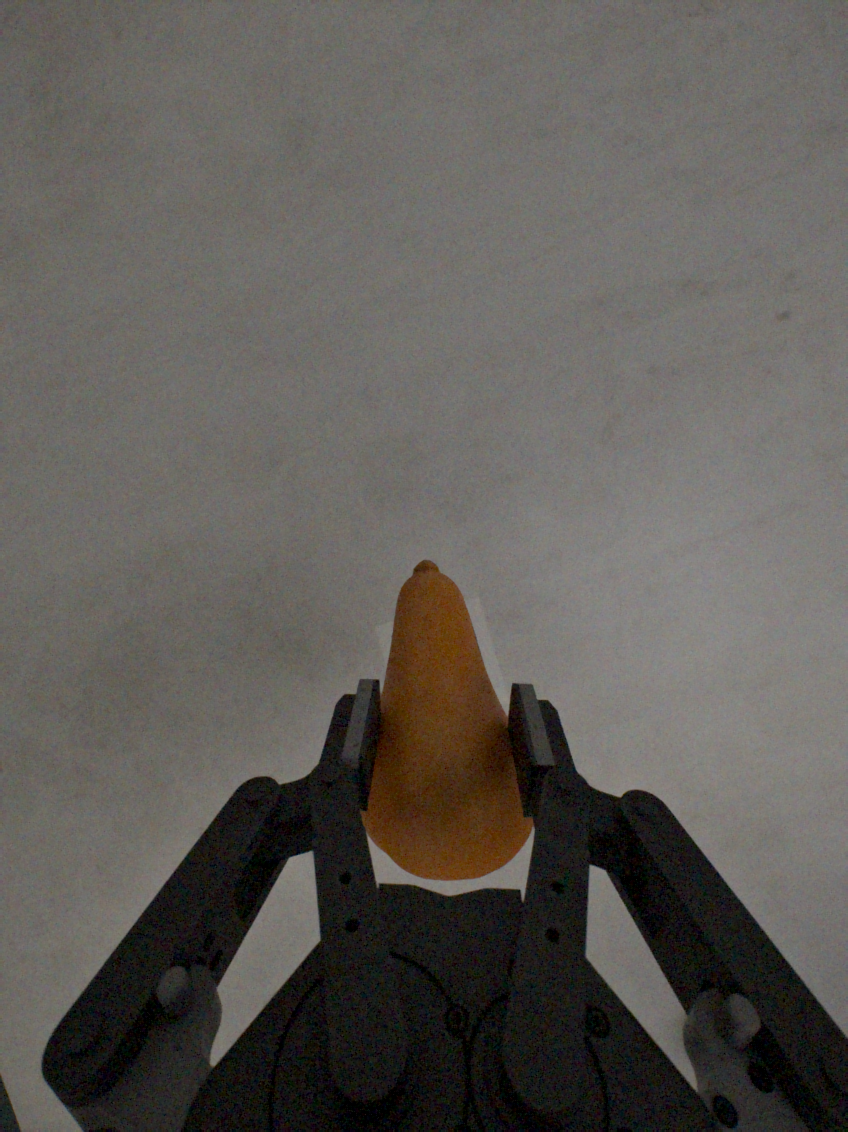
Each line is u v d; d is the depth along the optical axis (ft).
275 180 1.215
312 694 1.297
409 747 0.512
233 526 1.286
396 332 1.211
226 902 0.339
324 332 1.229
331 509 1.258
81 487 1.320
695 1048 0.286
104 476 1.312
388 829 0.493
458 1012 0.271
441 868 0.481
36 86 1.258
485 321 1.189
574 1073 0.230
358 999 0.255
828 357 1.121
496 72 1.149
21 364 1.313
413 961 0.293
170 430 1.285
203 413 1.274
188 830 1.359
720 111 1.109
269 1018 0.271
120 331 1.280
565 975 0.272
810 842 1.198
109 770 1.370
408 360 1.213
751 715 1.191
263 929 1.357
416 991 0.280
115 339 1.283
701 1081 0.277
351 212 1.202
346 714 0.503
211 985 0.300
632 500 1.184
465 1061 0.253
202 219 1.239
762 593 1.169
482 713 0.550
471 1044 0.259
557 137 1.145
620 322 1.159
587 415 1.181
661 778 1.222
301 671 1.295
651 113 1.123
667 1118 0.236
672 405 1.160
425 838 0.474
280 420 1.255
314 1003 0.275
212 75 1.213
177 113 1.227
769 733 1.190
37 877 1.414
